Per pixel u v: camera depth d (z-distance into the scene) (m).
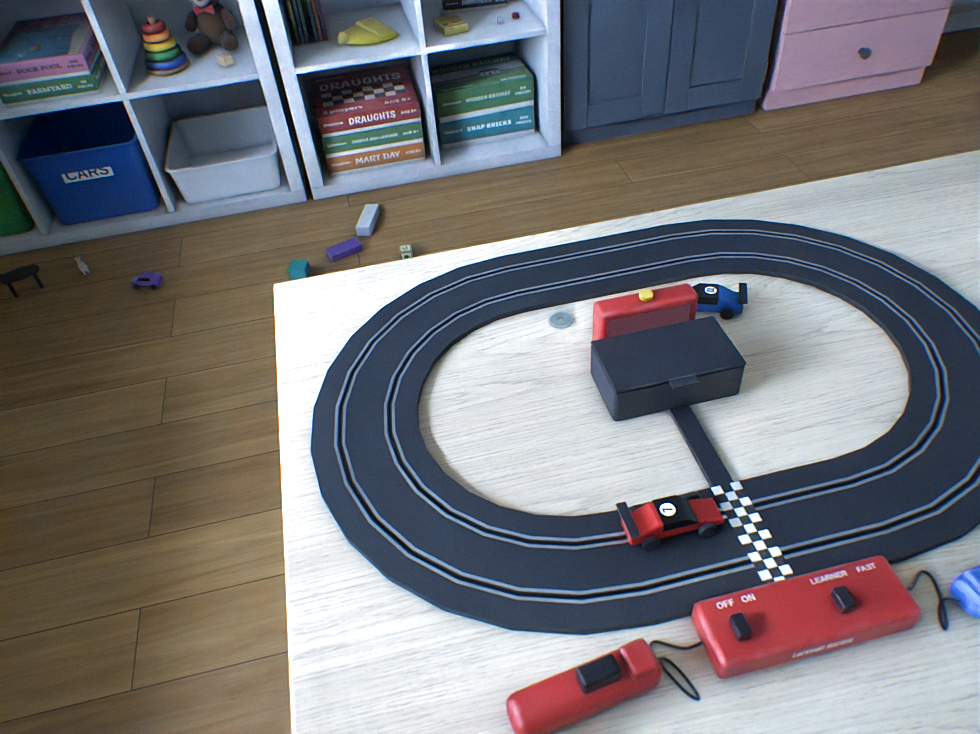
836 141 2.346
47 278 2.092
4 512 1.516
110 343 1.873
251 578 1.371
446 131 2.350
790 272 1.007
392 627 0.690
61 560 1.425
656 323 0.894
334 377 0.919
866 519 0.729
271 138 2.486
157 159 2.156
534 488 0.791
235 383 1.741
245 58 2.102
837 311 0.957
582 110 2.339
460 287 1.030
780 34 2.346
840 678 0.631
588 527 0.743
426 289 1.032
